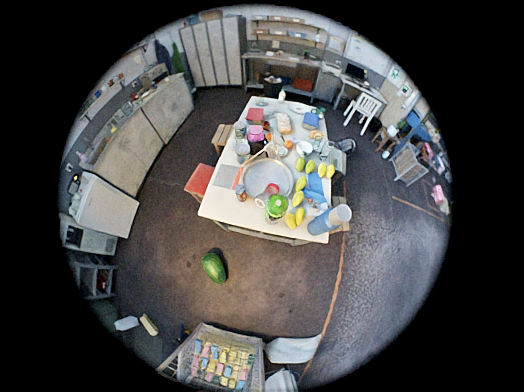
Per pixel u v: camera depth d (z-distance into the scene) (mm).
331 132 2018
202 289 1219
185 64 1867
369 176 1701
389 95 1425
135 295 1107
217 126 2055
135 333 857
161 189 1649
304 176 837
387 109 1611
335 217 452
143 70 1099
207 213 757
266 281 1259
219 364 614
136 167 1433
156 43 881
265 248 1384
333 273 1255
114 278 1150
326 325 1021
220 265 1201
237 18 953
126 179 1304
